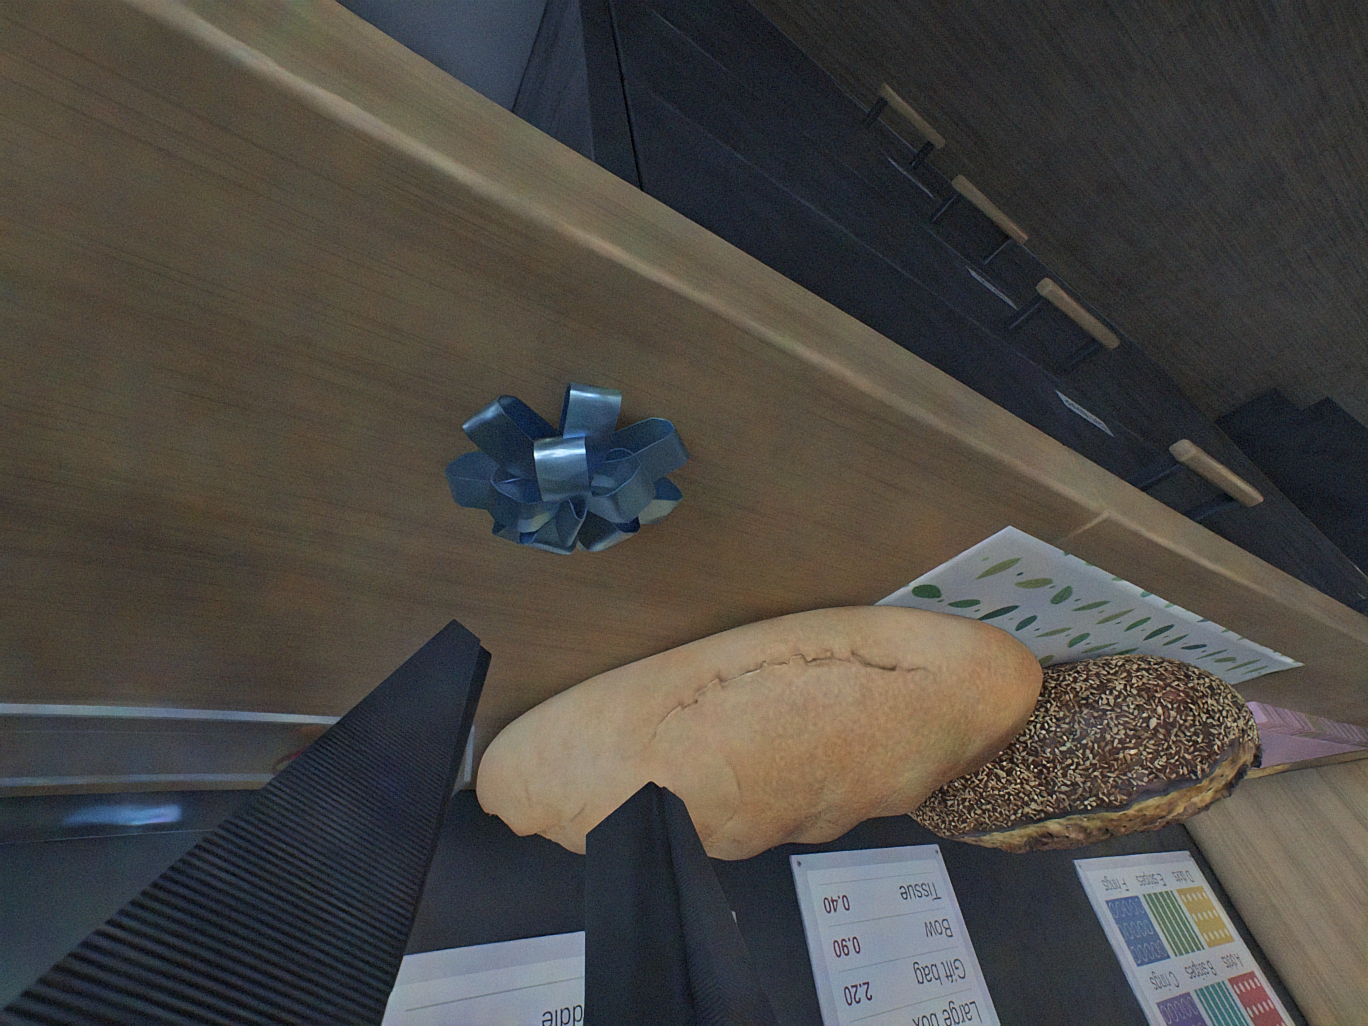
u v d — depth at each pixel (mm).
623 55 273
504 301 123
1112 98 946
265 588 197
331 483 160
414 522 178
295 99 91
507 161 112
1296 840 964
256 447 146
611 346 135
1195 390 1549
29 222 101
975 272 522
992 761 355
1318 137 1051
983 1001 605
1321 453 1480
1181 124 995
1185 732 314
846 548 223
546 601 227
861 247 328
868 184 462
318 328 122
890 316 281
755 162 301
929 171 809
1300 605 344
